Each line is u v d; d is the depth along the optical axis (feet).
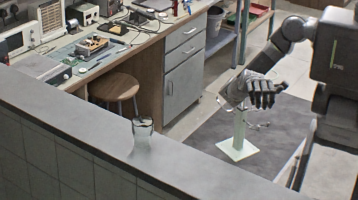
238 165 9.753
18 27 8.710
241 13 13.896
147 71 10.313
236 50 13.002
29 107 4.984
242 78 5.218
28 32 8.819
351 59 5.528
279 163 9.746
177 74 10.468
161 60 9.958
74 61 8.535
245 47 13.265
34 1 9.527
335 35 5.532
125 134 4.549
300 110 11.394
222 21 13.659
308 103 11.646
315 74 5.852
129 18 9.974
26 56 8.774
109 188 4.582
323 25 5.569
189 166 4.122
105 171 4.525
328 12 5.768
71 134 4.566
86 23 9.825
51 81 7.653
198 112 11.486
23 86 5.355
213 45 12.248
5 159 5.700
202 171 4.059
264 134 10.629
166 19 10.056
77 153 4.708
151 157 4.244
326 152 9.980
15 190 5.829
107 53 8.792
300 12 16.630
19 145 5.367
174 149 4.333
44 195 5.417
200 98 12.020
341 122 6.180
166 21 9.993
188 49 10.559
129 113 11.126
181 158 4.219
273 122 11.012
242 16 13.898
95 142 4.452
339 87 5.912
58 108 4.959
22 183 5.646
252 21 13.454
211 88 12.417
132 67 10.553
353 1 17.459
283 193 3.780
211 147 10.298
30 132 5.121
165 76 10.092
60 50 8.939
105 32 9.594
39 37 9.055
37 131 5.026
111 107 11.448
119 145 4.405
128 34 9.489
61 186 5.116
